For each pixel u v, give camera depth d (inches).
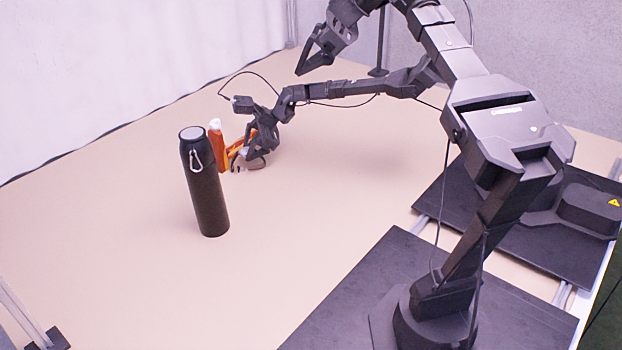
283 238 37.34
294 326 30.57
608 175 41.69
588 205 34.48
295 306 31.87
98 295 33.31
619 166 41.92
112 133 52.12
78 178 45.29
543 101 80.55
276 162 46.08
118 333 30.63
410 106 54.27
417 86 34.15
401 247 34.62
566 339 27.74
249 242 37.12
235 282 33.82
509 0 75.82
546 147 15.84
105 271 35.19
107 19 46.89
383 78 37.06
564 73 75.60
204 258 35.90
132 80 51.94
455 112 16.92
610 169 42.86
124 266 35.53
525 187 16.02
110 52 48.69
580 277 31.52
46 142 47.36
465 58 19.08
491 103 17.68
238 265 35.17
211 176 33.93
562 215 35.62
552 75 77.16
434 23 20.32
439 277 23.21
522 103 17.21
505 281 31.57
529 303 30.01
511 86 17.84
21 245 37.86
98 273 35.05
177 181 44.20
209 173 33.63
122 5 47.75
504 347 25.33
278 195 41.83
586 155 44.84
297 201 41.04
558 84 77.21
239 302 32.34
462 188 39.97
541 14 73.43
